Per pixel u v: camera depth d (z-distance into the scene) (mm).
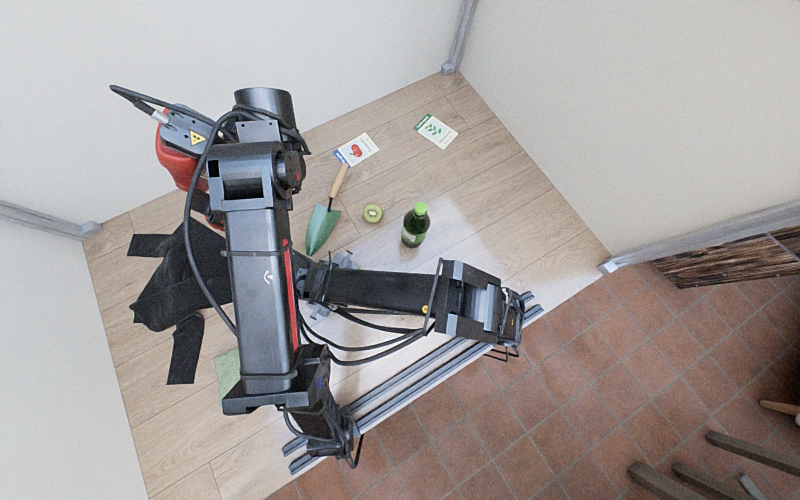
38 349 550
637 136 571
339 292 405
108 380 644
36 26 419
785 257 1037
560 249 773
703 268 1299
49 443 495
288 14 576
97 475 535
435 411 1278
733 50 406
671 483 1065
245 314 268
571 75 629
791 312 1427
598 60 567
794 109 384
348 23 656
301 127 856
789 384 1327
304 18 598
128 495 566
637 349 1367
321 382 328
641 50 499
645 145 566
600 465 1222
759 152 432
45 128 531
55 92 494
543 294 735
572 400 1297
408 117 900
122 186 718
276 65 654
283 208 298
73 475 503
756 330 1399
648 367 1343
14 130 510
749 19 381
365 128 886
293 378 281
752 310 1428
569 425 1267
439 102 919
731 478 1213
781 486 1206
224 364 662
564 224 795
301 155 358
